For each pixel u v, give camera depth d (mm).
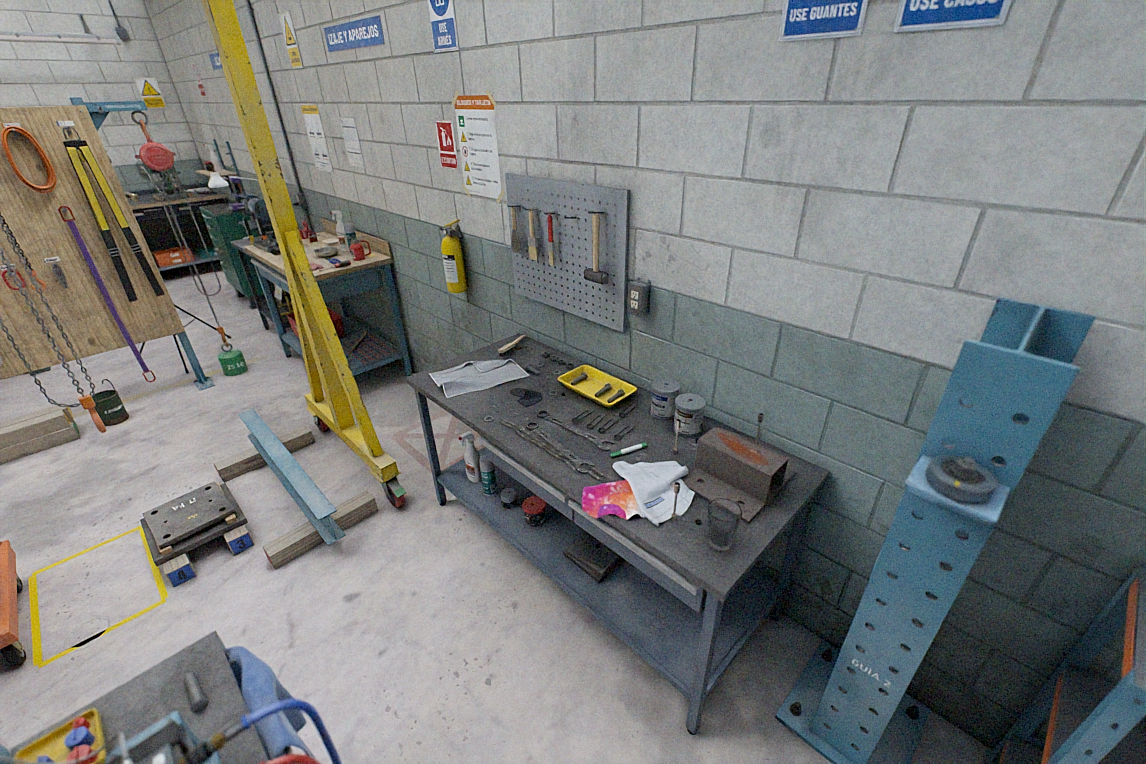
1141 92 921
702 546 1390
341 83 3011
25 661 1926
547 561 2039
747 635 1754
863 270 1360
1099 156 986
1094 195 1010
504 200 2329
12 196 2797
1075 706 1232
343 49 2845
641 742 1647
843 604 1808
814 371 1564
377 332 4087
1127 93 933
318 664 1894
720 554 1365
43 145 2813
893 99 1181
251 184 5060
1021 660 1440
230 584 2213
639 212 1814
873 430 1500
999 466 989
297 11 3071
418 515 2552
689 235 1702
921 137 1170
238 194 4995
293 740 1006
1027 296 1139
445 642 1960
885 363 1407
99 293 3185
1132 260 1005
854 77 1218
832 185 1338
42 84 5101
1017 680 1469
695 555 1364
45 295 3019
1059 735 1178
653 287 1898
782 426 1717
